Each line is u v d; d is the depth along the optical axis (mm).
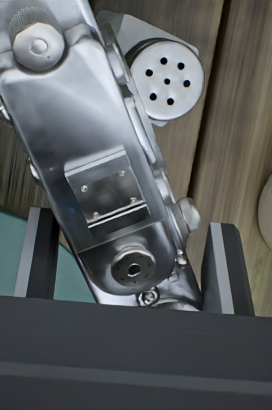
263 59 597
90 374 216
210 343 227
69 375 216
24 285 255
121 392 215
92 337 224
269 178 610
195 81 487
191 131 596
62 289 516
